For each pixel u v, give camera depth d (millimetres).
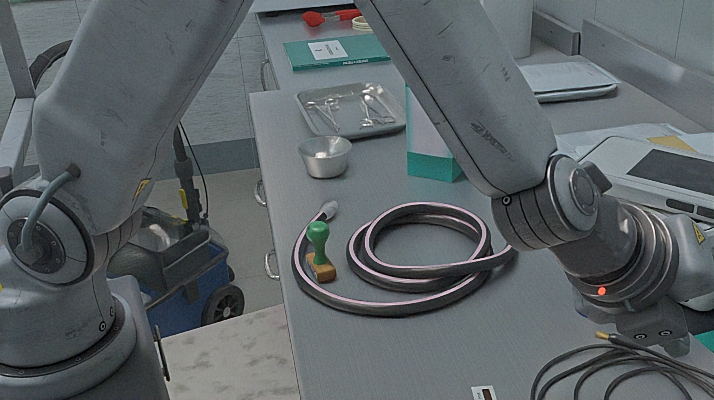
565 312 765
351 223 961
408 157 1066
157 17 394
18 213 478
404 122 1218
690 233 441
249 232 2714
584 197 386
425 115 1019
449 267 799
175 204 2953
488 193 394
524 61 1546
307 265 875
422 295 807
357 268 841
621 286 429
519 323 753
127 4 396
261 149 1199
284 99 1413
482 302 789
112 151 446
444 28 350
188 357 915
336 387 683
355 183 1067
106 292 576
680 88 1225
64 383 541
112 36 409
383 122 1274
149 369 573
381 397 668
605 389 661
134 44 407
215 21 387
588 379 674
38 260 490
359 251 897
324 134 1190
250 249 2604
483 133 365
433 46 350
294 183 1078
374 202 1010
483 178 382
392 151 1162
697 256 432
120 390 553
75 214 475
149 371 571
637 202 748
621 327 447
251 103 1403
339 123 1282
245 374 880
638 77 1348
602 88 1312
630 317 445
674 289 440
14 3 2709
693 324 736
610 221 417
